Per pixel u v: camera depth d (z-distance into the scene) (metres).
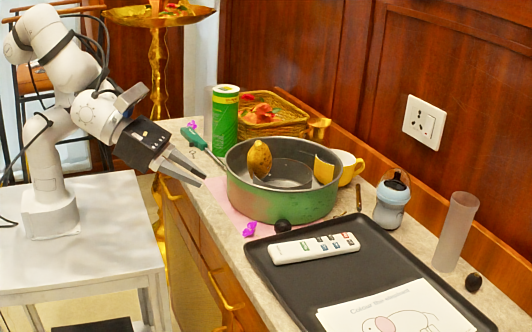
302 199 0.818
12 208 1.003
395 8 0.893
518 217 0.681
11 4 2.014
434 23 0.800
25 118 2.161
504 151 0.699
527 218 0.662
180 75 2.620
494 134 0.715
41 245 0.889
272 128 1.121
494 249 0.693
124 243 0.933
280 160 0.984
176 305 1.505
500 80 0.682
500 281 0.682
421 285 0.682
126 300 1.783
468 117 0.769
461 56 0.758
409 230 0.856
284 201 0.815
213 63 2.242
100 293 0.846
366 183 1.028
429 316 0.615
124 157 0.761
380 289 0.686
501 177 0.712
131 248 0.920
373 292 0.680
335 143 1.136
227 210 0.886
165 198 1.346
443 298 0.651
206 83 2.397
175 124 1.283
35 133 0.826
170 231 1.349
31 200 0.918
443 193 0.860
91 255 0.883
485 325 0.594
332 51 1.156
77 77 0.738
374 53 0.998
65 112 0.899
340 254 0.769
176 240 1.281
